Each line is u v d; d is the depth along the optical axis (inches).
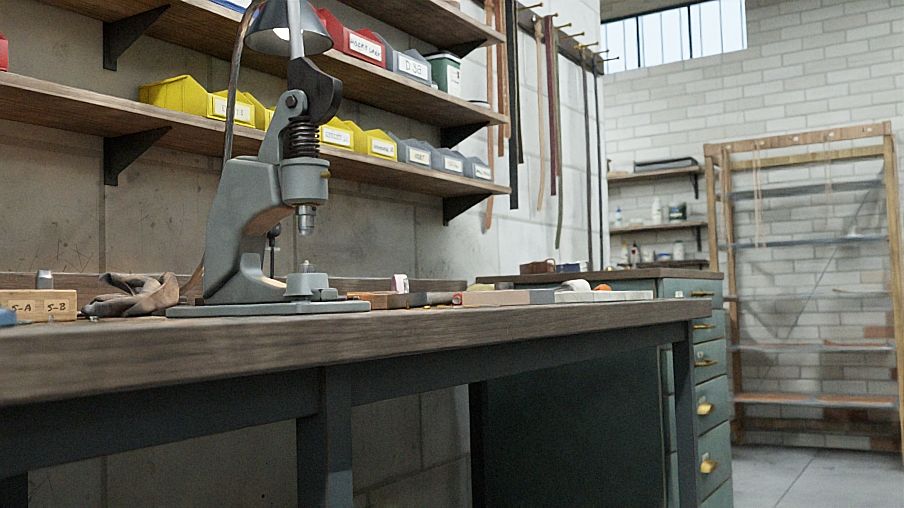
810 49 182.73
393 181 74.04
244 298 34.31
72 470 48.76
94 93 43.65
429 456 81.63
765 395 177.69
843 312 177.47
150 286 43.02
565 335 50.70
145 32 54.39
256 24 41.11
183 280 55.62
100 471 50.35
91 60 51.42
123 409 23.48
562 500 85.40
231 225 34.36
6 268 46.06
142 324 22.07
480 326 37.77
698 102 195.18
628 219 203.28
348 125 65.30
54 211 48.75
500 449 89.38
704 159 194.05
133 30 51.12
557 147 105.41
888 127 157.22
